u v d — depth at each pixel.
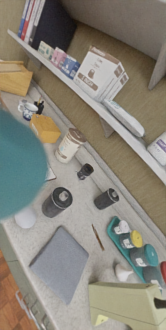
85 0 0.385
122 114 0.357
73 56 0.677
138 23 0.317
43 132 0.586
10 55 0.875
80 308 0.260
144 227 0.549
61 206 0.325
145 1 0.235
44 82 0.892
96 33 0.557
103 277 0.350
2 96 0.722
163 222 0.524
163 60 0.326
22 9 0.691
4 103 0.627
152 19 0.267
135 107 0.522
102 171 0.653
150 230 0.537
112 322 0.272
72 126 0.773
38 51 0.539
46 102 0.856
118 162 0.628
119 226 0.481
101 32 0.540
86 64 0.388
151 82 0.423
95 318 0.245
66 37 0.618
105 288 0.261
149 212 0.562
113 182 0.638
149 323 0.164
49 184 0.492
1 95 0.723
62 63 0.480
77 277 0.294
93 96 0.398
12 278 0.733
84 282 0.310
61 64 0.482
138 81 0.489
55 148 0.693
